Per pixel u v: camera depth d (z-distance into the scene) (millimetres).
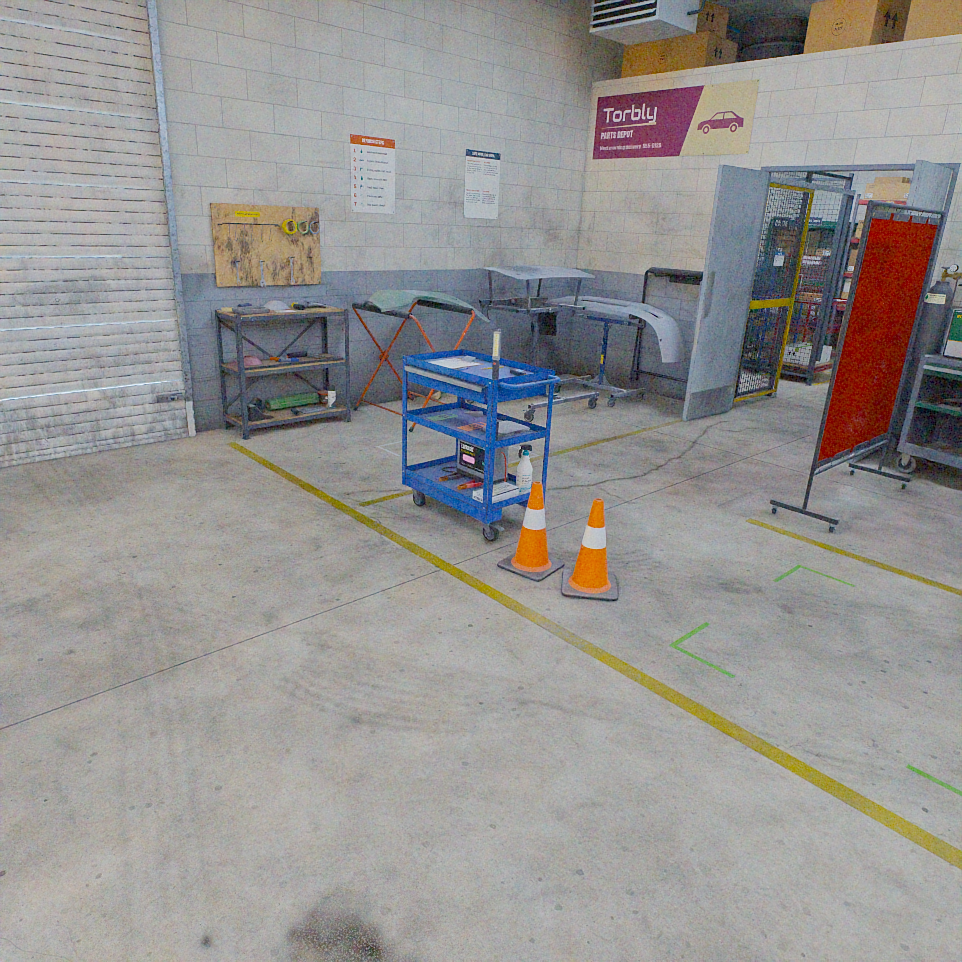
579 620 3160
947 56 5099
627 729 2483
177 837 1972
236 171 5224
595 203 7644
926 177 4871
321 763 2267
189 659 2762
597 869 1932
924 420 5398
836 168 5807
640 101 6992
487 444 3660
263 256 5522
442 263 6738
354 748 2338
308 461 5048
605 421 6432
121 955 1649
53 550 3583
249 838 1980
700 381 6475
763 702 2656
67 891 1798
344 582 3399
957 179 5210
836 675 2838
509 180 6997
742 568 3718
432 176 6383
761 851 2009
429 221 6501
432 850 1970
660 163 6977
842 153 5750
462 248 6848
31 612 3029
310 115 5475
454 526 4078
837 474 5267
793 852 2010
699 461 5426
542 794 2182
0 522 3870
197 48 4814
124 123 4619
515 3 6445
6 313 4469
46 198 4446
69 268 4636
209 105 4970
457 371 3724
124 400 5085
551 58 6911
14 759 2221
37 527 3831
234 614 3087
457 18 6090
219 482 4584
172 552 3620
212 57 4893
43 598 3142
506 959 1683
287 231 5534
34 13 4161
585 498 4585
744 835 2061
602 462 5303
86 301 4758
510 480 4262
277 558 3607
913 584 3622
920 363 5092
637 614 3230
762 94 6121
